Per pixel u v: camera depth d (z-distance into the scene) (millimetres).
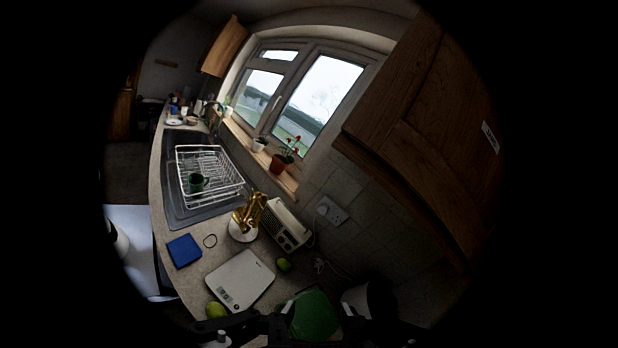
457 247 83
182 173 414
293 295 296
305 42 579
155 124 736
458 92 58
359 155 183
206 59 596
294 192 612
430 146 109
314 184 545
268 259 391
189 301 96
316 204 553
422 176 120
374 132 149
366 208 446
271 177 629
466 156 73
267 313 196
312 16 381
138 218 161
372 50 403
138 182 499
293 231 432
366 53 426
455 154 87
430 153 110
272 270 357
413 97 109
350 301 278
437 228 117
